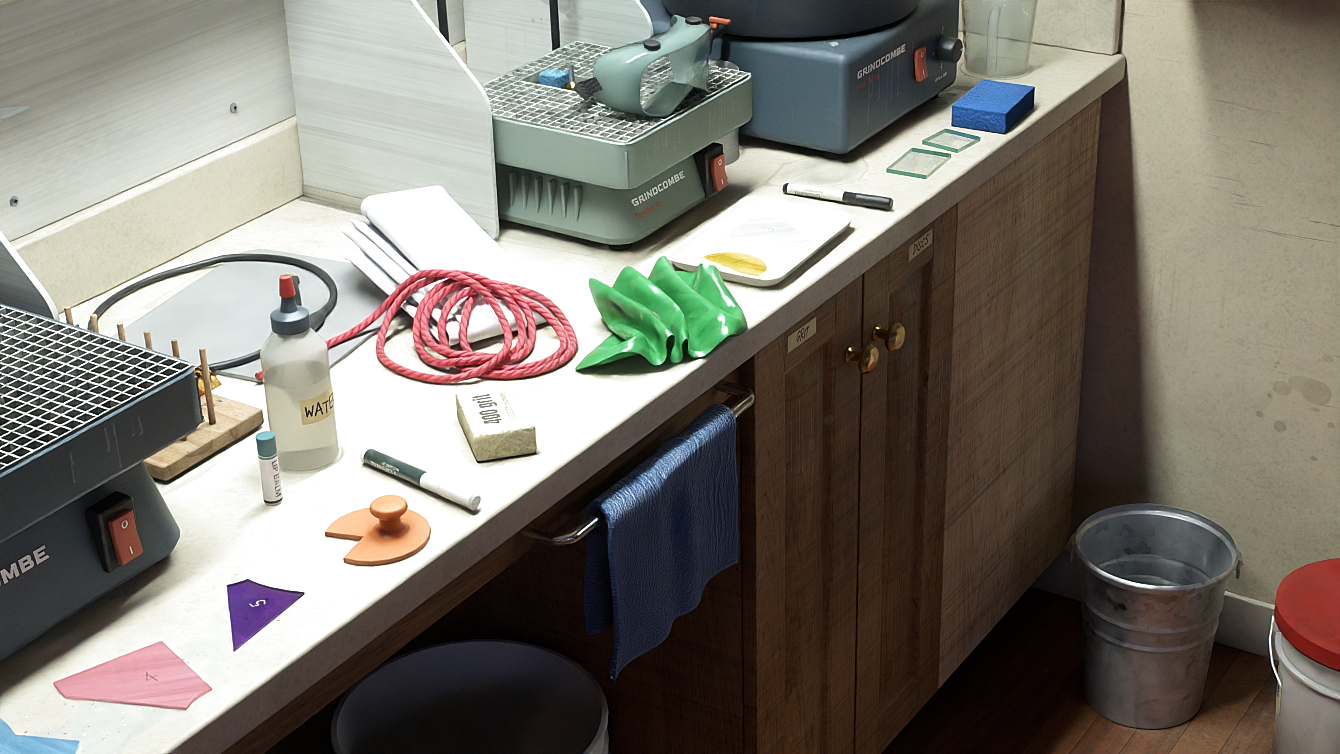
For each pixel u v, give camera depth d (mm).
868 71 2438
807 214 2305
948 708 2941
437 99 2237
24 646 1601
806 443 2291
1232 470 2953
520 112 2236
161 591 1666
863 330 2346
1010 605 2967
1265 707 2924
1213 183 2797
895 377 2458
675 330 2019
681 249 2217
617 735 2480
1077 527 3136
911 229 2341
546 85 2323
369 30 2251
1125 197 2877
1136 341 2956
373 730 2429
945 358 2562
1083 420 3056
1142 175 2850
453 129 2241
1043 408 2896
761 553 2256
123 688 1543
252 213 2344
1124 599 2786
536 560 2438
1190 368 2926
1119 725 2896
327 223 2336
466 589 1825
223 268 2220
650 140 2175
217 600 1652
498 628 2522
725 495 2070
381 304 2071
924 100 2589
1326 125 2680
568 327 2053
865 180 2411
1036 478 2937
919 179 2409
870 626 2556
